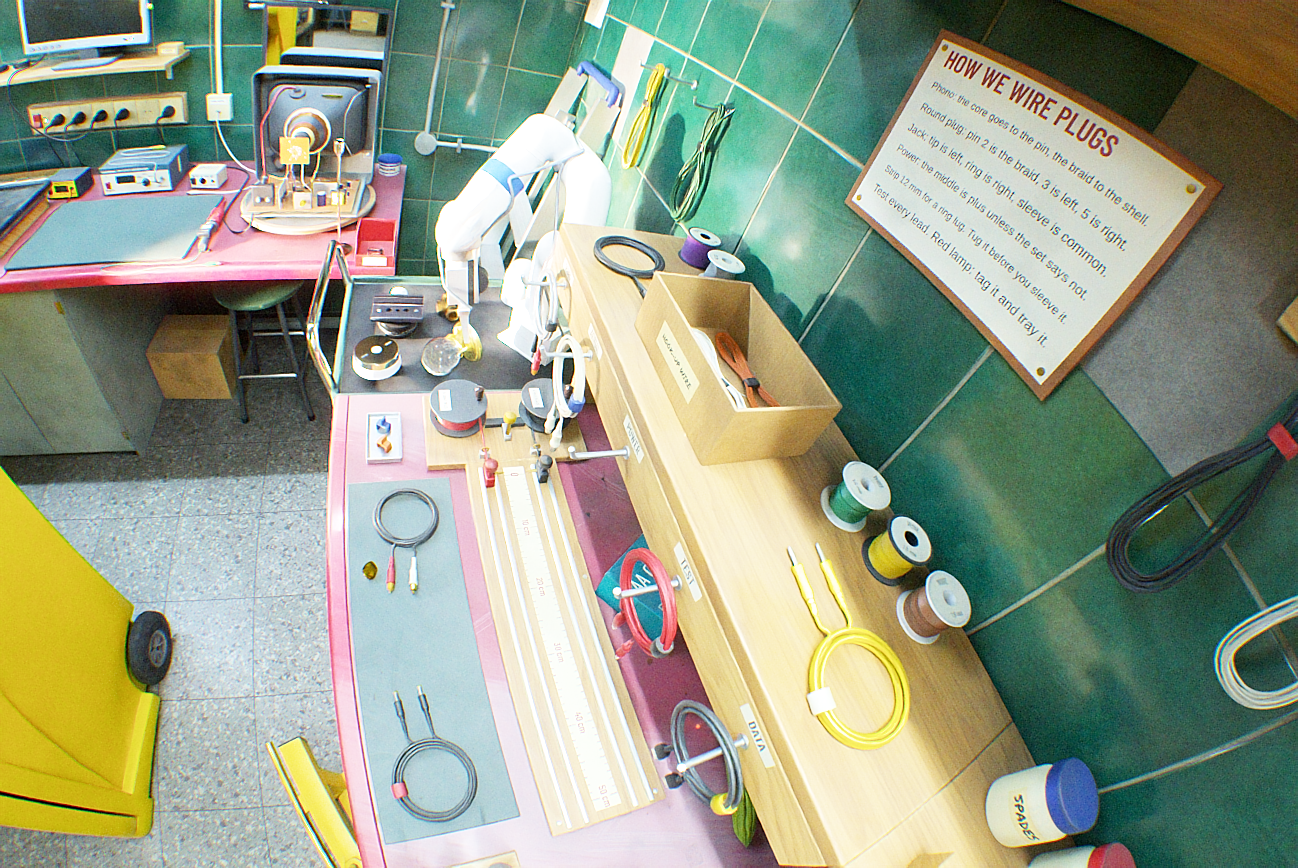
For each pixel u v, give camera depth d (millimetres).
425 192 1651
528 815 481
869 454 541
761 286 695
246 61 1030
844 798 280
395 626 578
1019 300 371
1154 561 274
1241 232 208
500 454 816
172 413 1368
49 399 878
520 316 1089
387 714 499
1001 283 385
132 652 759
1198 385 249
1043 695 345
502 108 1526
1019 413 384
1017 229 364
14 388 784
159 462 1240
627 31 1066
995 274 389
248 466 1396
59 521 934
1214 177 217
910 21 425
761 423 434
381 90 1249
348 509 658
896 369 504
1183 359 258
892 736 311
